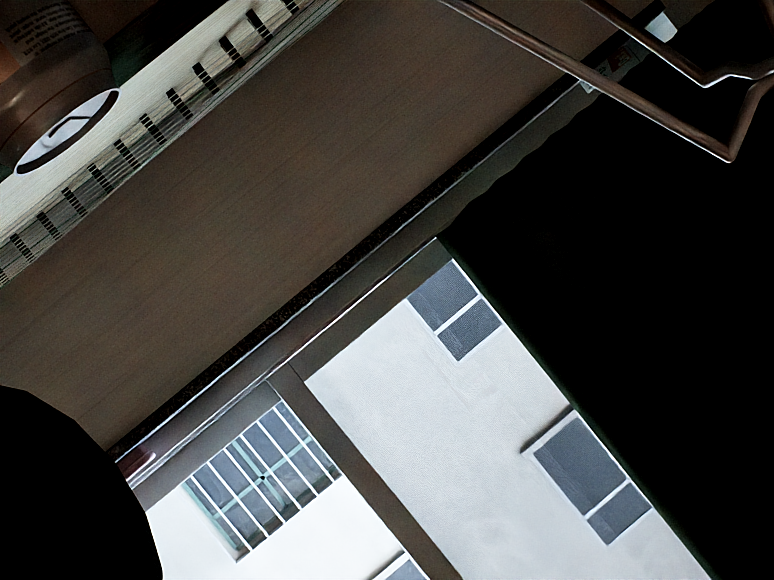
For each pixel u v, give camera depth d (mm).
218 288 2095
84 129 633
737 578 2006
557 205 2027
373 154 2124
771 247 2056
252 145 2111
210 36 1777
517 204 2008
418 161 2128
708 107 2047
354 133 2124
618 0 2167
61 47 582
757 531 2021
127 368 2078
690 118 2047
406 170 2126
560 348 2021
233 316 2094
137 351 2081
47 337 2072
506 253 2040
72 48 585
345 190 2118
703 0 2177
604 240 2034
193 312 2090
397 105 2131
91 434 2069
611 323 2009
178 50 1750
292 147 2115
